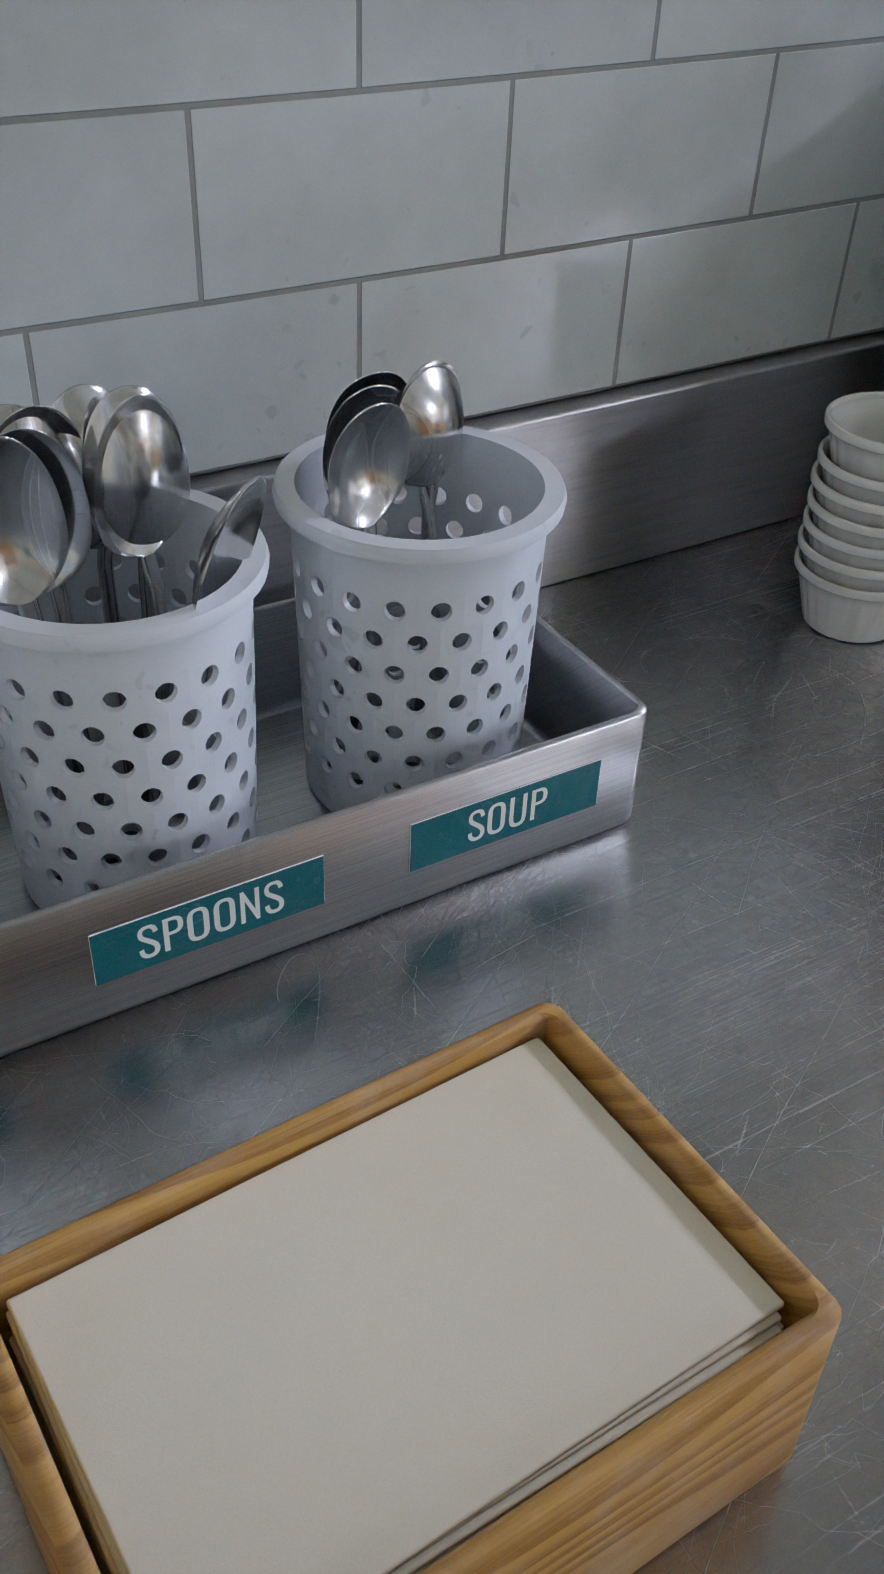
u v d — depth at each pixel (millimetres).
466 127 609
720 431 773
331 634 540
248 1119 475
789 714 680
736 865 589
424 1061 406
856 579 704
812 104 699
